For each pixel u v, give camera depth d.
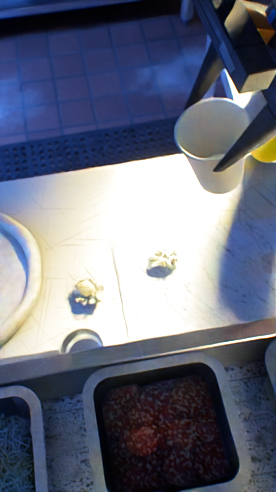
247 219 0.943
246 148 0.563
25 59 2.510
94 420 0.614
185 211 0.955
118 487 0.613
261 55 0.455
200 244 0.917
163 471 0.608
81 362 0.644
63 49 2.539
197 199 0.967
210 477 0.607
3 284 0.885
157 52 2.512
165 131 2.261
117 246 0.919
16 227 0.925
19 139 2.264
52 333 0.844
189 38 2.553
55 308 0.865
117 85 2.411
